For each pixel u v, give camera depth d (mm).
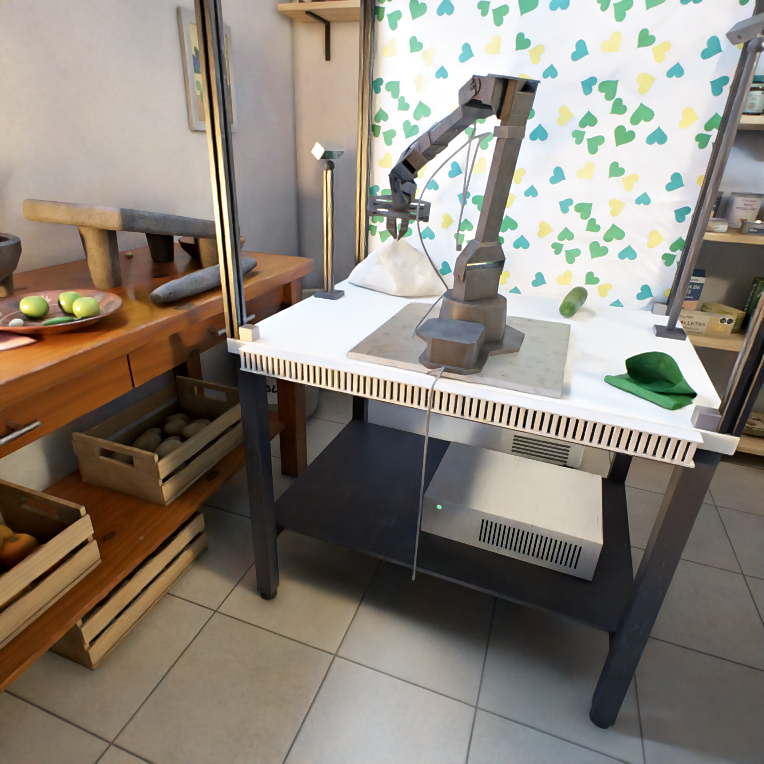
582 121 1171
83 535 1036
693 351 1018
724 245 1929
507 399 794
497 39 1170
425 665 1143
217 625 1217
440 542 1177
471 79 803
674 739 1018
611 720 1013
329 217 1191
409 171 1045
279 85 2131
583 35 1108
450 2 1176
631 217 1210
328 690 1082
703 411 716
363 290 1350
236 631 1204
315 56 2162
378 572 1388
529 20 1134
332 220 1204
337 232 2446
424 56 1240
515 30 1151
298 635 1201
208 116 815
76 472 1388
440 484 1203
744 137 1782
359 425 1656
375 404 2014
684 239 1187
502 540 1131
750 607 1328
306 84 2221
